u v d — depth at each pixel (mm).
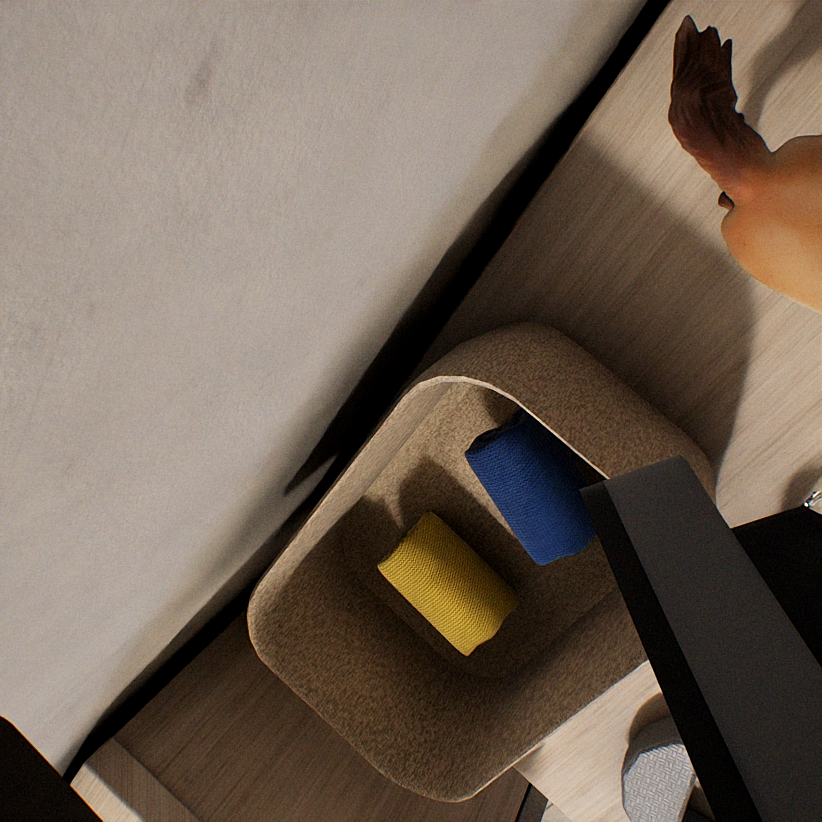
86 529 245
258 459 363
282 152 182
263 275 221
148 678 532
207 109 148
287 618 471
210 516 363
